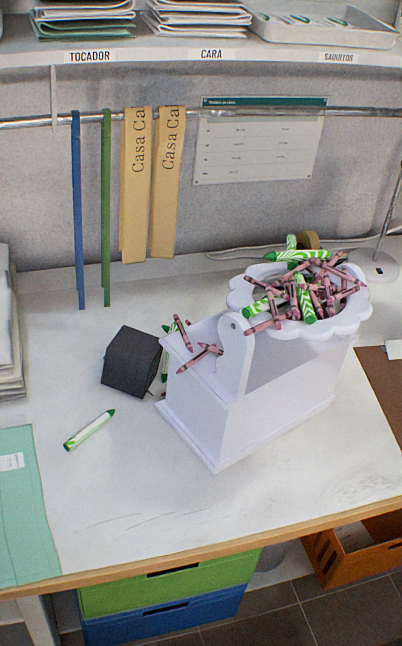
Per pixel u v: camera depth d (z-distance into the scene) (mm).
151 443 1067
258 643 1667
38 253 1380
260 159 1383
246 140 1337
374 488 1039
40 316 1275
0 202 1260
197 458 1053
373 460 1085
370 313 862
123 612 1297
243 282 924
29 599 937
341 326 828
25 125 905
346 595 1801
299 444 1097
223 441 973
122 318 1296
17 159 1205
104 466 1020
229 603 1445
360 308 865
